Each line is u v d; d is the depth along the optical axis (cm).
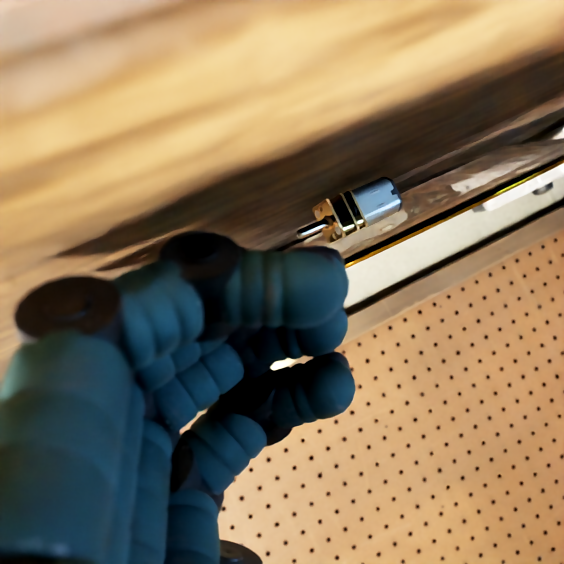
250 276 8.2
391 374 76.4
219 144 6.5
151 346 7.7
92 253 9.1
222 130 6.0
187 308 7.9
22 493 5.1
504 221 85.2
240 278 8.2
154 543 9.0
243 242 19.1
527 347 81.4
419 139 14.2
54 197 5.6
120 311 7.3
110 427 6.2
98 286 7.6
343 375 12.4
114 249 9.7
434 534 74.8
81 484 5.4
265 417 12.5
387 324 77.2
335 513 72.3
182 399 11.1
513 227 85.4
